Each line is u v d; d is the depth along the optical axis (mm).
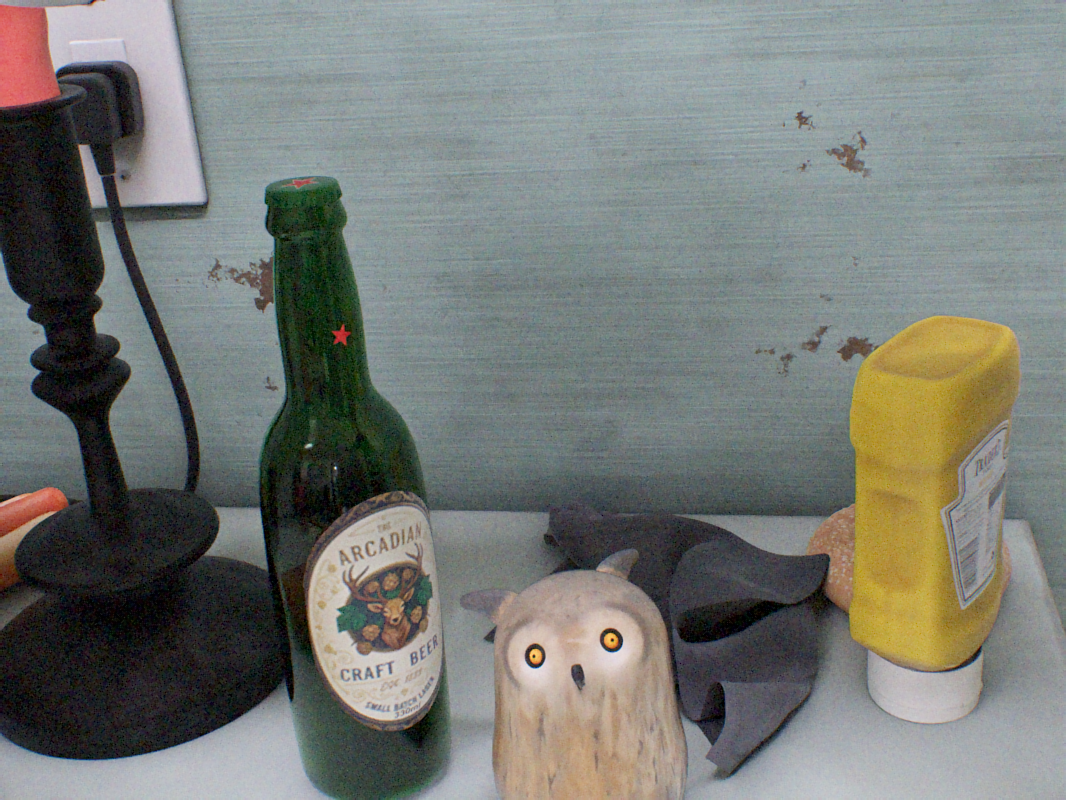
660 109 596
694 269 624
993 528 489
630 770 426
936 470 446
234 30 613
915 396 439
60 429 719
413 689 467
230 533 681
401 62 606
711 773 488
